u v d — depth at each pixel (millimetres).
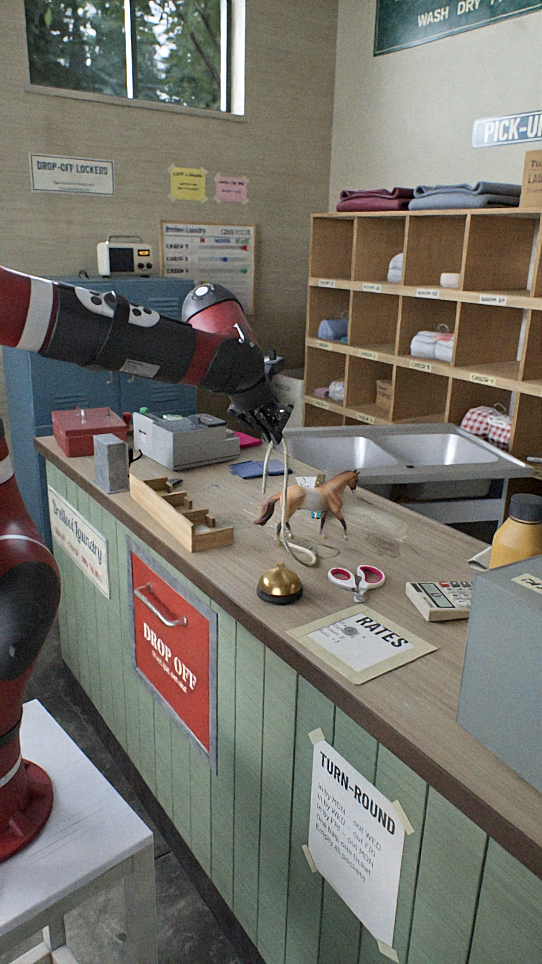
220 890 1571
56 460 2012
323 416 3931
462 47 3136
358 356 3384
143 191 3423
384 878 1029
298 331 4192
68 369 3007
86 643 2158
